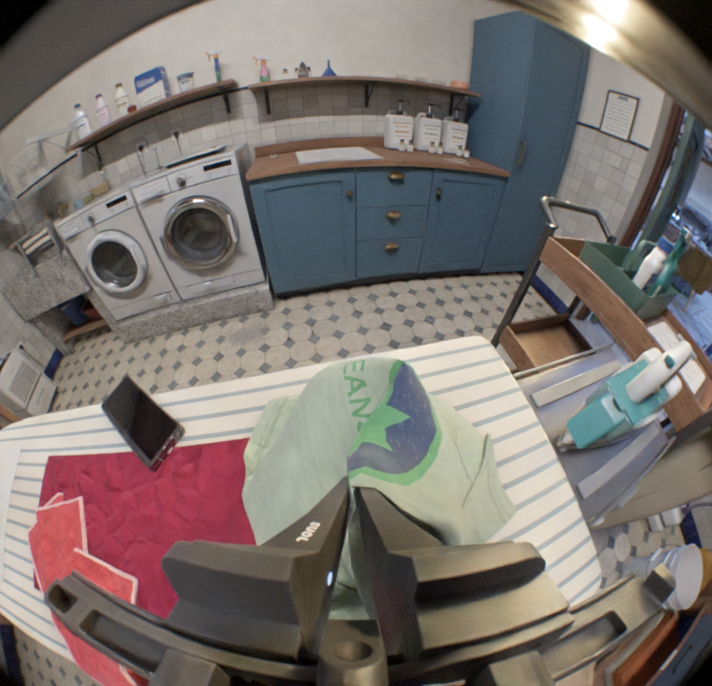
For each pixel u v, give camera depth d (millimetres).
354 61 1006
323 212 1325
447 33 829
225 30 661
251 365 1433
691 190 2269
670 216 872
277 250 1445
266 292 1602
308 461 146
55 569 119
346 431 151
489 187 1329
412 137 1495
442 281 1908
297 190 1193
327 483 142
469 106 1275
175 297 1504
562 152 1101
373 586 70
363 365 159
